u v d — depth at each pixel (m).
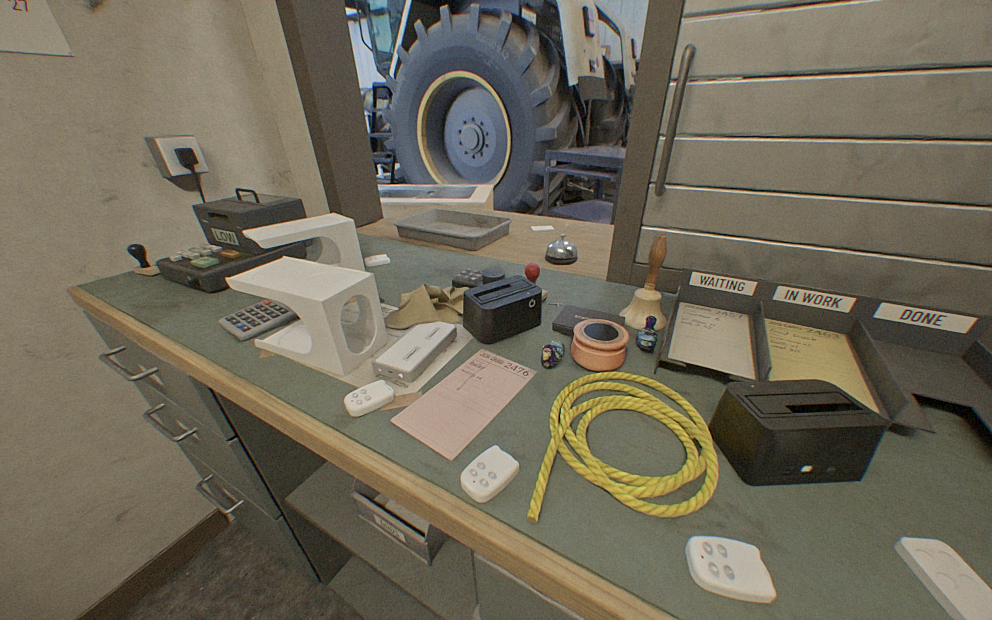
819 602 0.278
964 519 0.331
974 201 0.470
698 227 0.642
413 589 0.661
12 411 0.791
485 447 0.411
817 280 0.592
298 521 0.875
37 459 0.842
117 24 0.788
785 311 0.575
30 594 0.887
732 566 0.287
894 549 0.310
